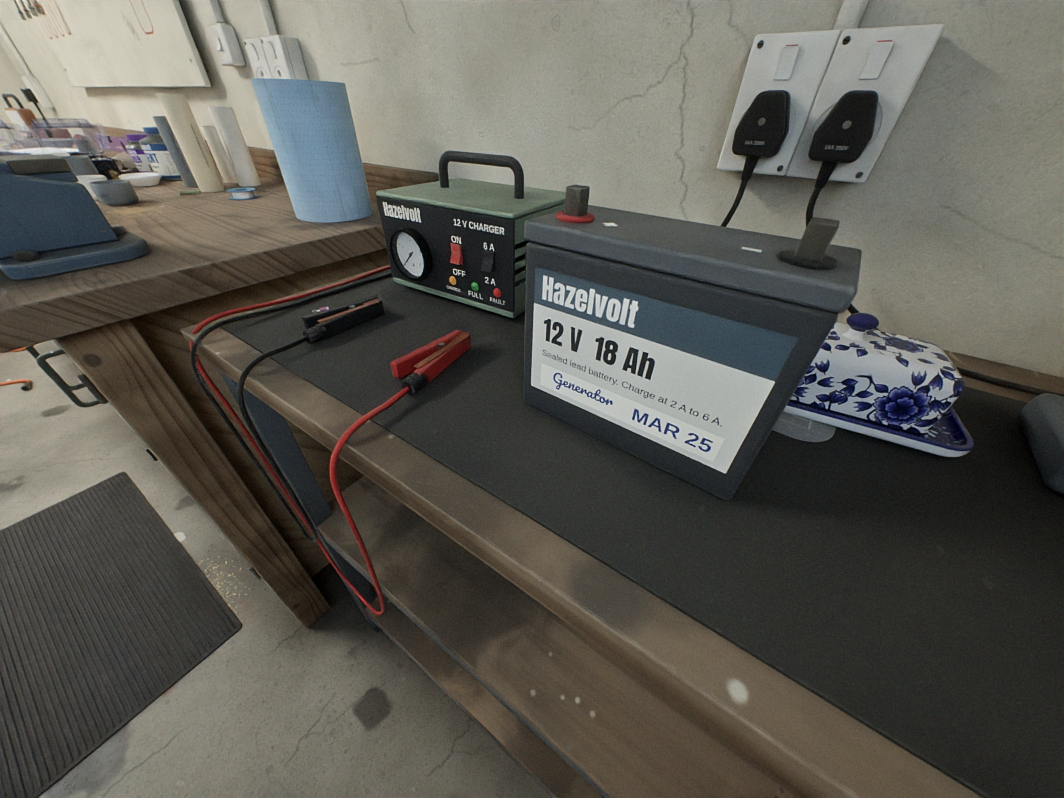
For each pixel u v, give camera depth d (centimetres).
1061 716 16.8
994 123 34.9
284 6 75.3
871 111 33.9
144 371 50.8
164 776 74.8
